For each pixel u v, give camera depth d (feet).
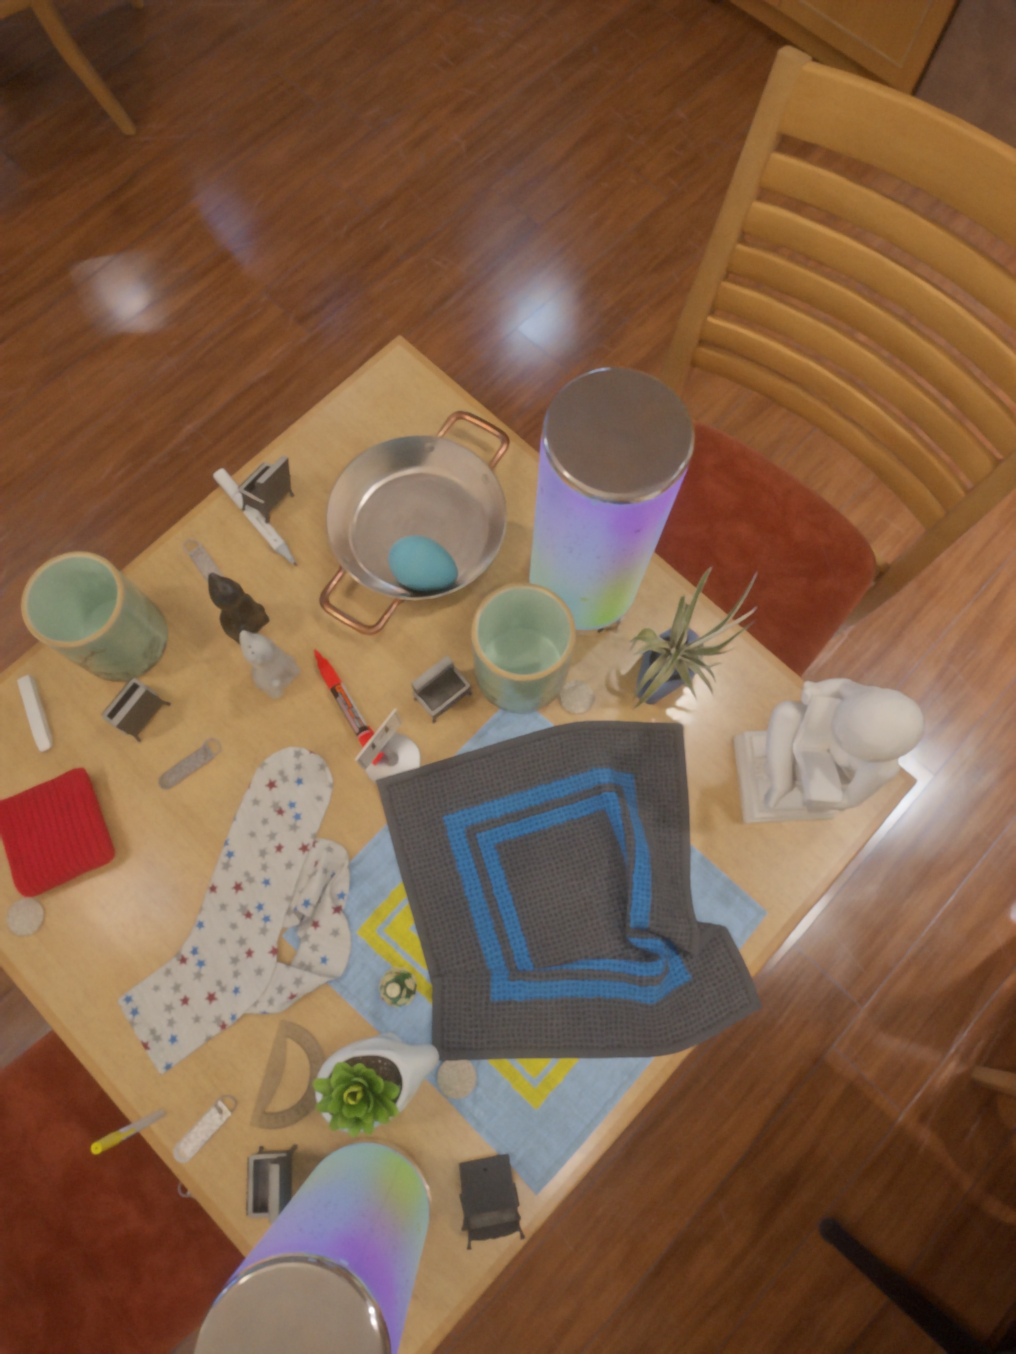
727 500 4.210
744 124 6.873
